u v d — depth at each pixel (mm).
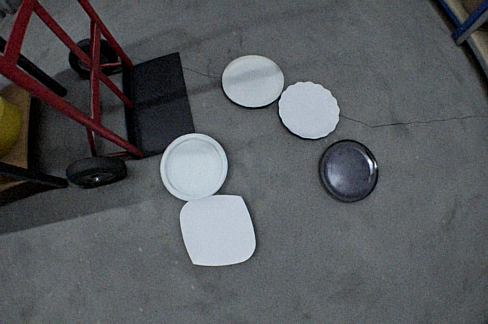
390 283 680
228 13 920
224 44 881
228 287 691
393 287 677
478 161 770
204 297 683
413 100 829
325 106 812
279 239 723
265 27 900
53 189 759
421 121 809
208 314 670
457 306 639
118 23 926
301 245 718
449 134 797
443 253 694
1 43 458
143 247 718
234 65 843
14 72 245
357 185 748
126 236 725
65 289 675
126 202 750
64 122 819
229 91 821
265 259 710
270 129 801
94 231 727
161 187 761
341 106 820
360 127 802
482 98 841
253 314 670
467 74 869
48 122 821
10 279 668
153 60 862
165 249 717
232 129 802
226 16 916
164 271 701
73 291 675
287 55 867
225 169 741
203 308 675
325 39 887
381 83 843
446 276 673
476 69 880
